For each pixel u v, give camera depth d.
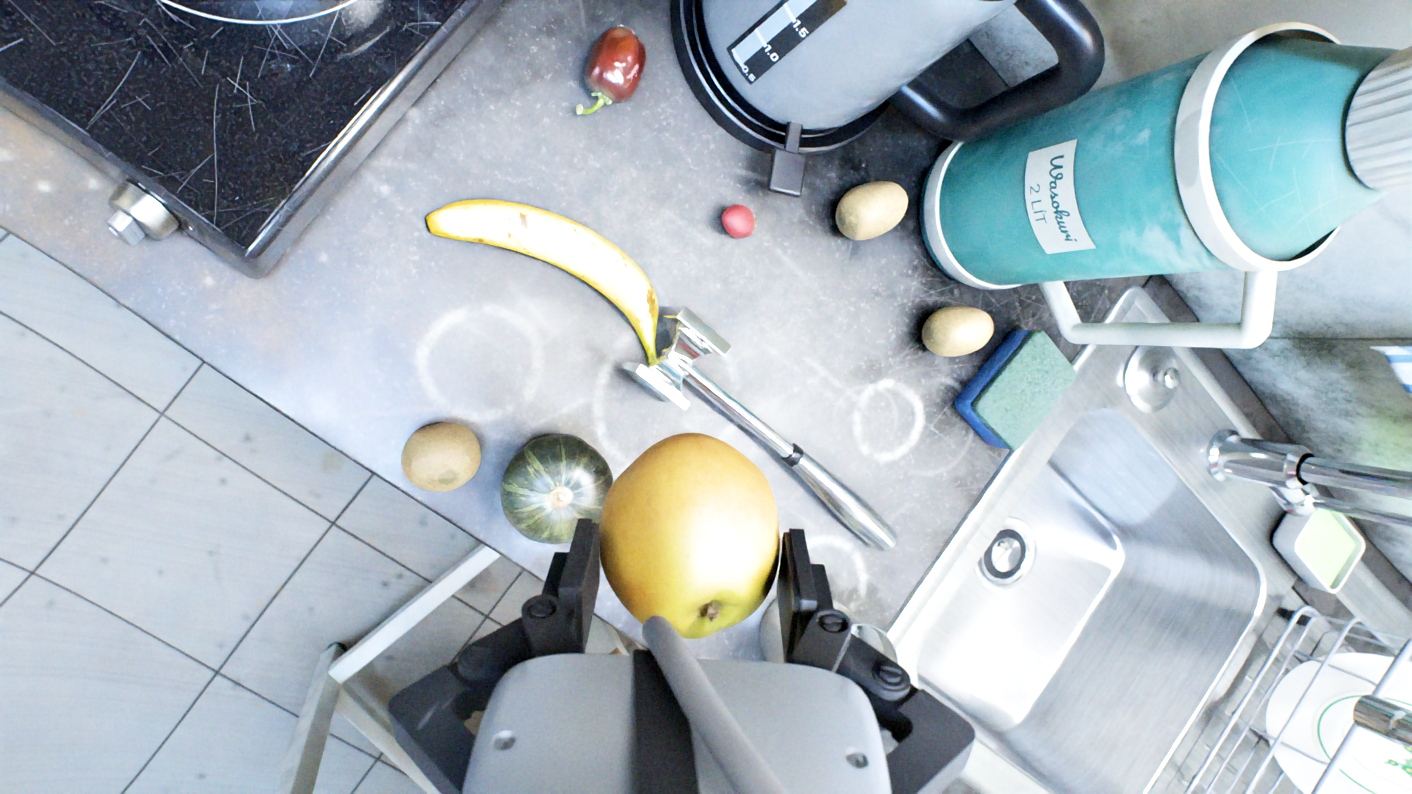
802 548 0.254
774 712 0.185
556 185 0.505
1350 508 0.663
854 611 0.619
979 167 0.529
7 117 0.406
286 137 0.394
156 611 1.150
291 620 1.217
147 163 0.374
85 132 0.364
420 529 1.268
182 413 1.134
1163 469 0.731
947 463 0.633
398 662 1.280
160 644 1.156
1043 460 0.662
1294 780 0.727
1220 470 0.722
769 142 0.527
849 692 0.194
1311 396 0.689
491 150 0.489
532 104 0.494
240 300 0.452
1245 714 0.804
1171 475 0.731
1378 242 0.509
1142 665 0.845
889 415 0.610
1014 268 0.538
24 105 0.365
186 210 0.387
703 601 0.244
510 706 0.185
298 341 0.465
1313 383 0.672
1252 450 0.690
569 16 0.496
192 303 0.444
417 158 0.476
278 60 0.388
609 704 0.184
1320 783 0.672
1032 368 0.613
